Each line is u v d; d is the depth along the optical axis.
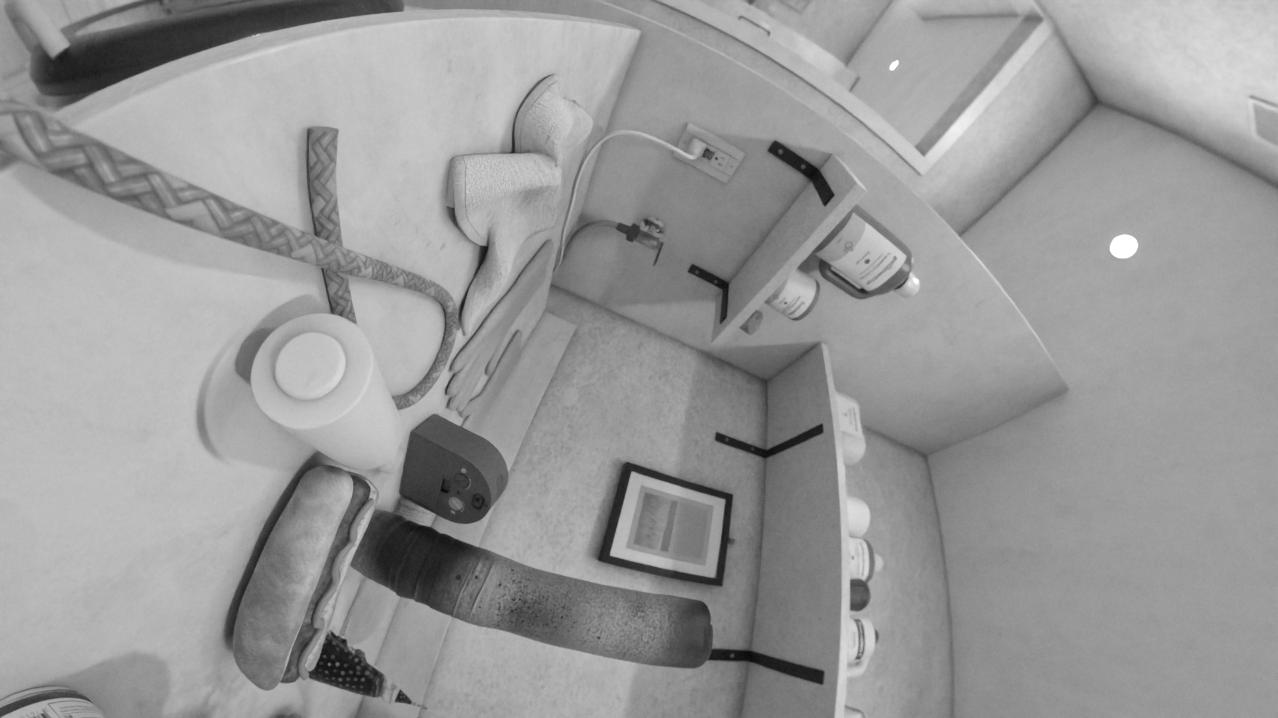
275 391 0.079
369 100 0.097
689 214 0.626
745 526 0.690
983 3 1.091
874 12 2.796
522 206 0.301
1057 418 0.686
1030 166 0.935
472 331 0.366
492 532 0.494
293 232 0.076
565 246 0.751
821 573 0.488
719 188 0.570
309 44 0.057
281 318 0.100
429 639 0.342
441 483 0.293
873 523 0.839
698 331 0.883
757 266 0.609
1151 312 0.430
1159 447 0.341
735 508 0.708
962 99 0.924
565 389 0.712
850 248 0.476
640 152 0.546
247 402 0.089
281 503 0.117
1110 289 0.578
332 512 0.127
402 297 0.198
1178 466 0.276
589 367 0.769
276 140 0.066
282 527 0.105
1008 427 0.859
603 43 0.295
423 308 0.234
